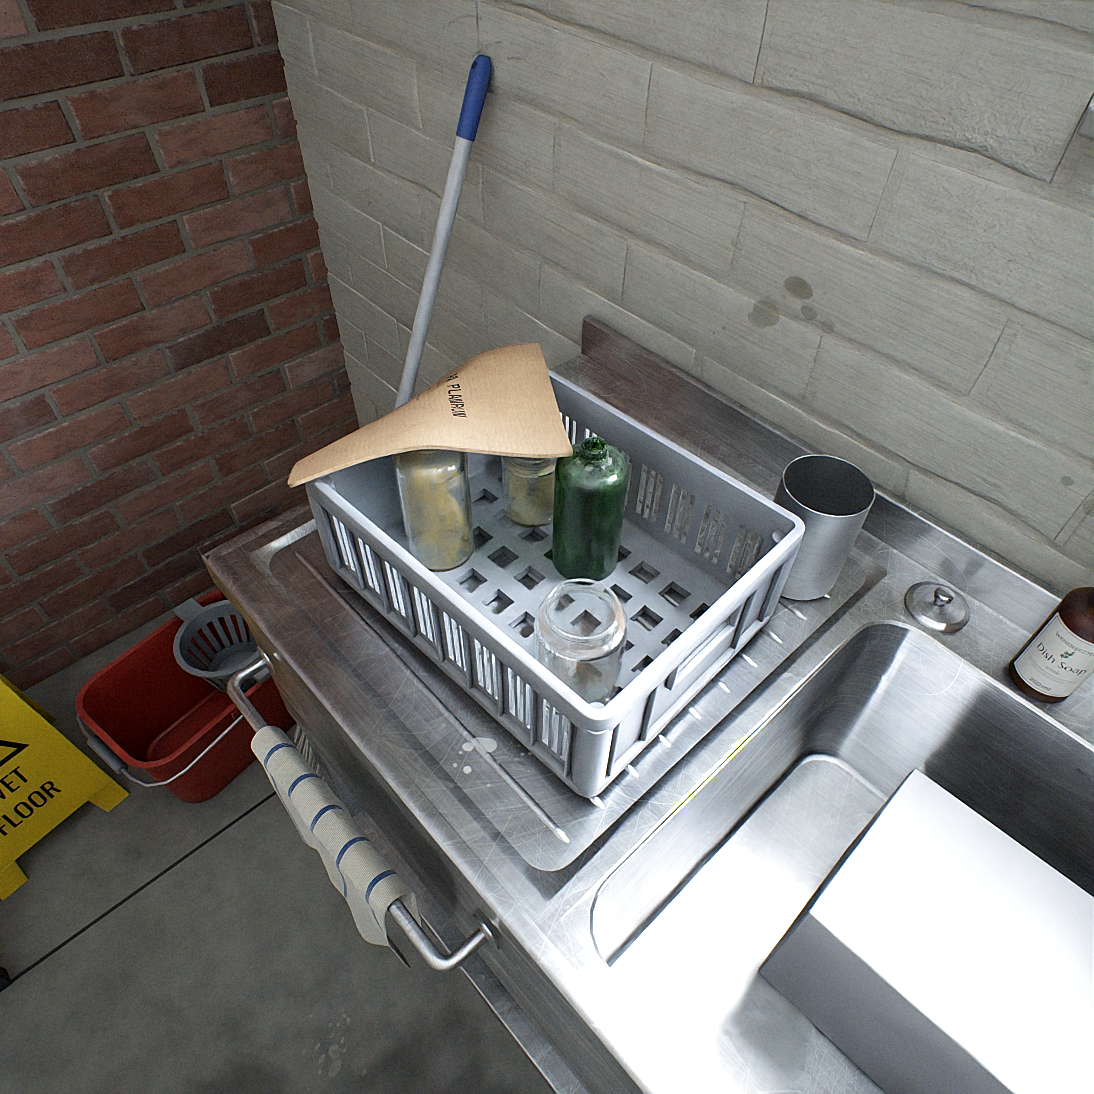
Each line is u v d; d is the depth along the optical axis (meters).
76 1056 1.308
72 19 1.155
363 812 1.395
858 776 1.000
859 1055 0.769
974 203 0.667
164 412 1.616
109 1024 1.340
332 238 1.595
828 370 0.862
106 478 1.611
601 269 1.049
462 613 0.646
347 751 0.832
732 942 0.866
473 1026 1.350
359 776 0.861
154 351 1.531
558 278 1.126
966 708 0.823
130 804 1.601
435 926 1.271
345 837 0.753
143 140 1.310
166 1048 1.318
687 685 0.736
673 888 0.888
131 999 1.366
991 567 0.815
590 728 0.591
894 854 0.725
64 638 1.762
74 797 1.517
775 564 0.700
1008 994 0.649
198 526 1.846
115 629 1.847
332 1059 1.313
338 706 0.745
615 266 1.027
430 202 1.271
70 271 1.346
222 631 1.647
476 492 0.937
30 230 1.269
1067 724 0.751
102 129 1.259
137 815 1.585
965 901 0.698
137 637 1.877
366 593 0.815
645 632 0.803
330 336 1.794
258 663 0.889
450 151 1.165
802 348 0.873
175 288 1.485
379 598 0.809
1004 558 0.813
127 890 1.488
